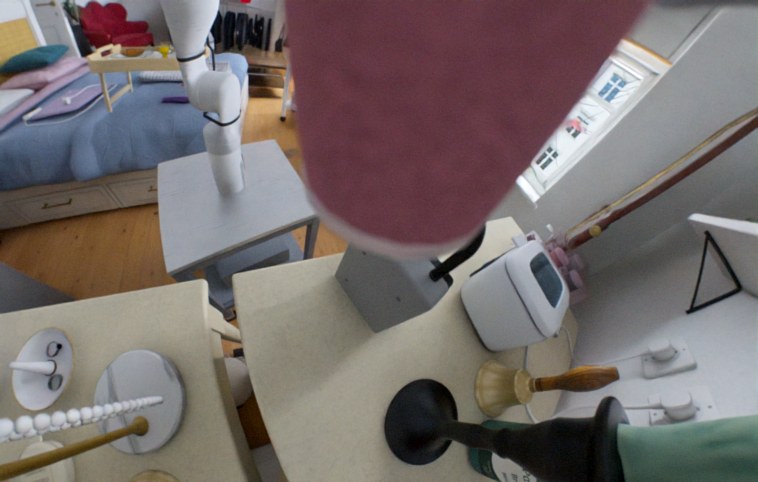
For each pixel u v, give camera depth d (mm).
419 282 128
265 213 500
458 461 136
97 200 529
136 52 361
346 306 208
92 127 352
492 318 220
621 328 269
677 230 320
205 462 99
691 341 106
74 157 314
